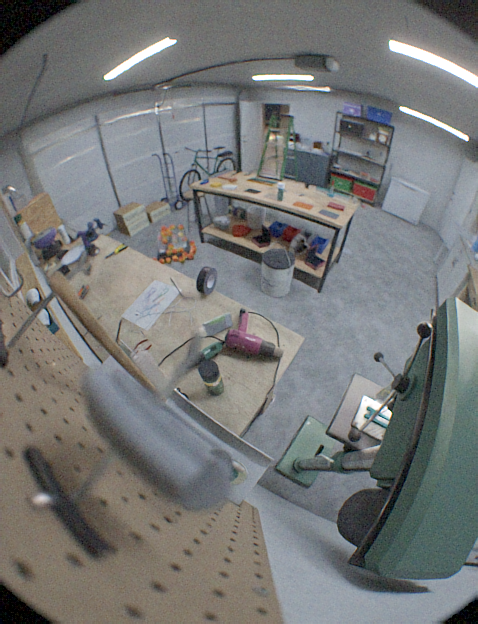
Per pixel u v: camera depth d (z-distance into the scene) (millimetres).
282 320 2149
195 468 53
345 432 690
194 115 3272
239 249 2869
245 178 2372
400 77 933
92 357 801
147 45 642
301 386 1738
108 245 1498
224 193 2106
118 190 3092
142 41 544
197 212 2576
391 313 2193
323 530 536
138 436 53
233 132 4400
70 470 74
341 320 2142
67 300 128
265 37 765
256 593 54
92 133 2028
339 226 1668
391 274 2609
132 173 3119
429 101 1234
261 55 1276
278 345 939
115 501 82
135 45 573
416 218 3545
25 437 60
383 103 2480
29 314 226
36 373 130
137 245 3050
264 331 991
